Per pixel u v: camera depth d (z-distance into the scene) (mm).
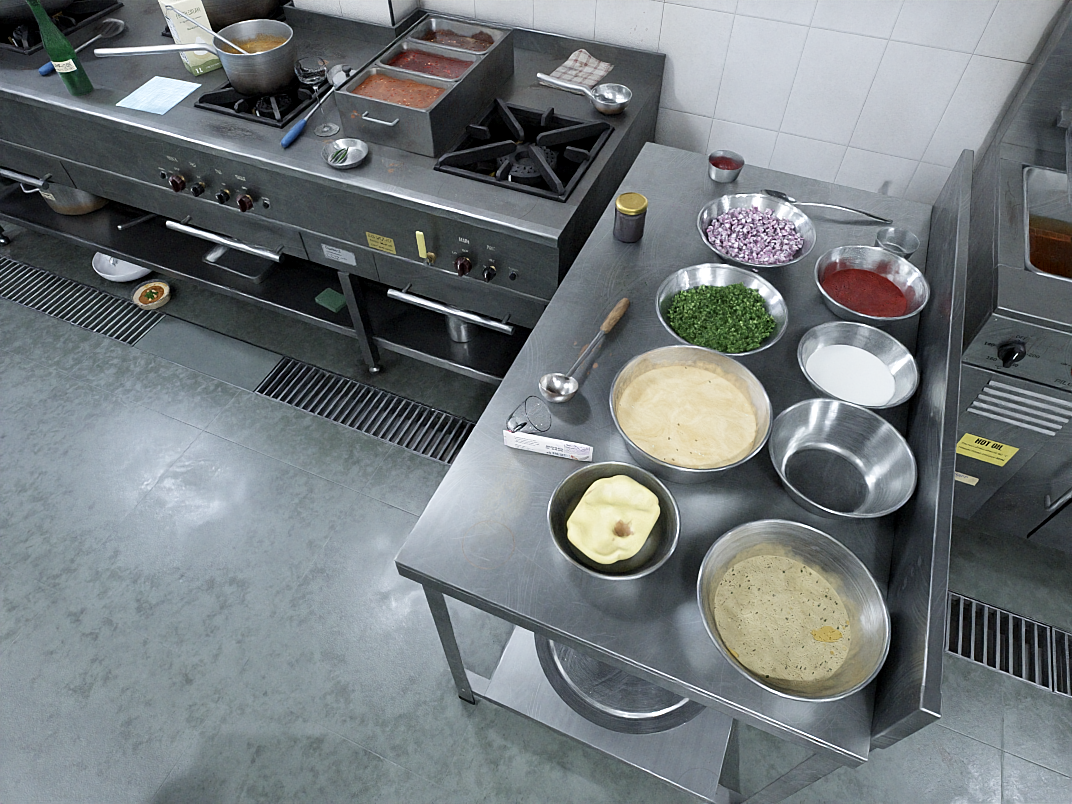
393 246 1825
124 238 2574
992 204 1596
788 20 1810
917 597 872
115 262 2734
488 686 1614
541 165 1697
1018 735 1648
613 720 1328
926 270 1416
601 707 1346
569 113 1897
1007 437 1564
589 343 1299
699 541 1041
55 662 1765
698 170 1653
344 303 2331
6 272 2715
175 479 2109
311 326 2518
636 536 993
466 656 1770
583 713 1336
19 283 2681
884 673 898
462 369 2175
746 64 1933
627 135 1864
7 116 2109
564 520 1056
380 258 1901
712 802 1469
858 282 1373
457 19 1993
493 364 2171
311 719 1677
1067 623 1817
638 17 1958
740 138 2097
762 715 887
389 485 2092
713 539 1043
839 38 1793
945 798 1566
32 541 1980
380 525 2007
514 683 1618
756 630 932
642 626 960
